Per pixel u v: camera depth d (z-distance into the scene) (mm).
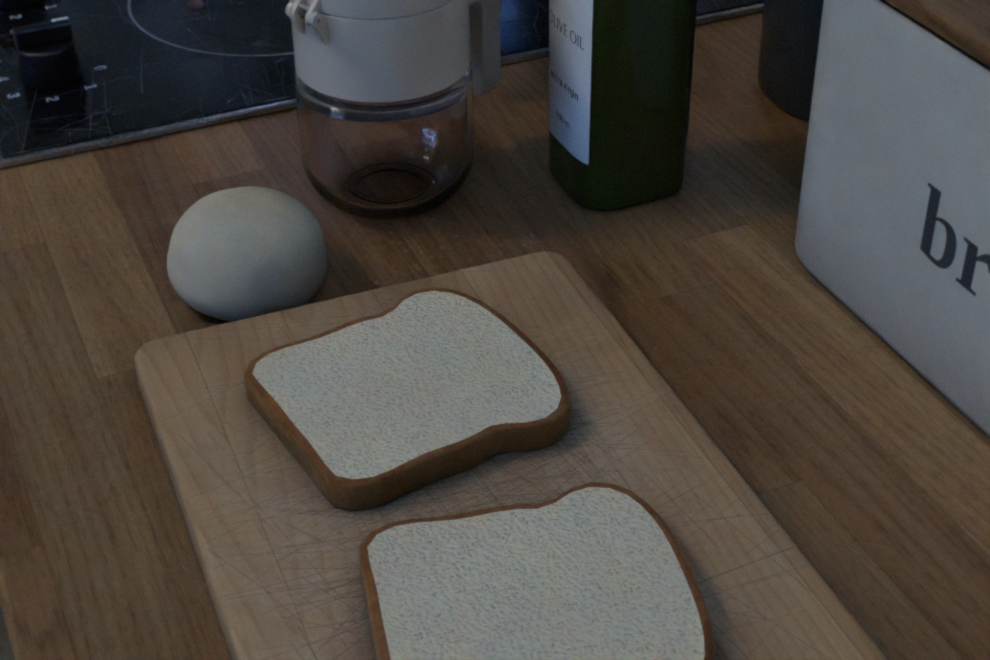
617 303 710
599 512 551
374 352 630
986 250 596
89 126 841
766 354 677
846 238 685
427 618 510
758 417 642
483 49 784
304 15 696
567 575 526
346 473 569
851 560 574
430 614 512
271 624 526
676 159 772
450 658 496
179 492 585
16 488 611
